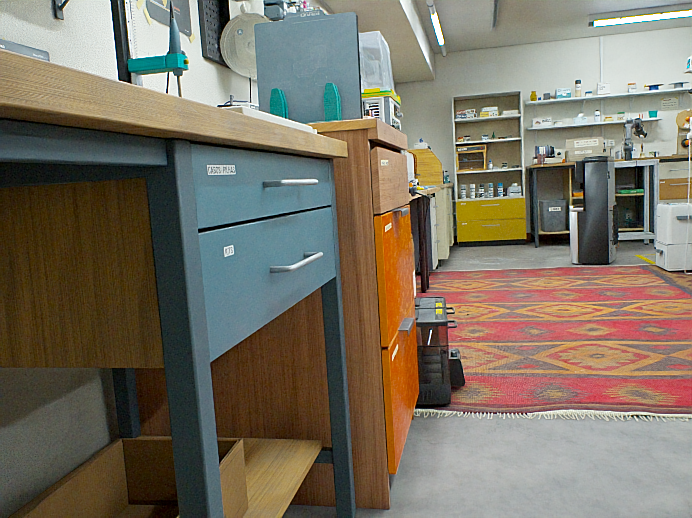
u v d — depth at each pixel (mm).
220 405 1592
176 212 682
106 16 1648
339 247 1474
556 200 7005
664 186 6444
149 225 735
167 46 1971
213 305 759
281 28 1519
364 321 1484
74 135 521
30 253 774
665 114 6957
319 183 1285
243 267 859
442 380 2218
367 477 1533
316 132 1305
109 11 1663
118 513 1189
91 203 747
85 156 535
